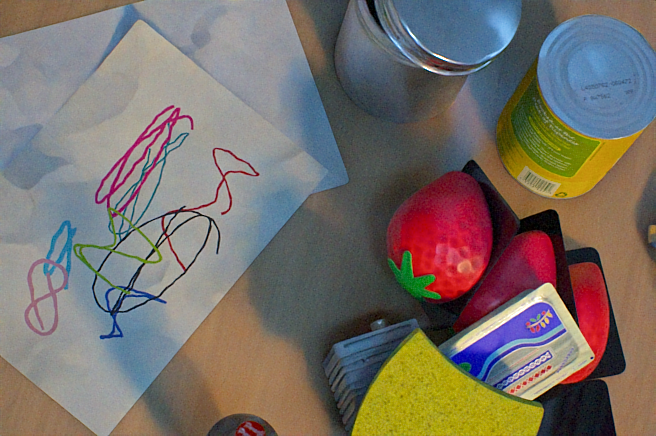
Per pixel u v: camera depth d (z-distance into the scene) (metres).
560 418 0.875
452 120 0.974
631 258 0.962
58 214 0.919
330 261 0.935
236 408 0.899
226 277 0.922
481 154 0.970
